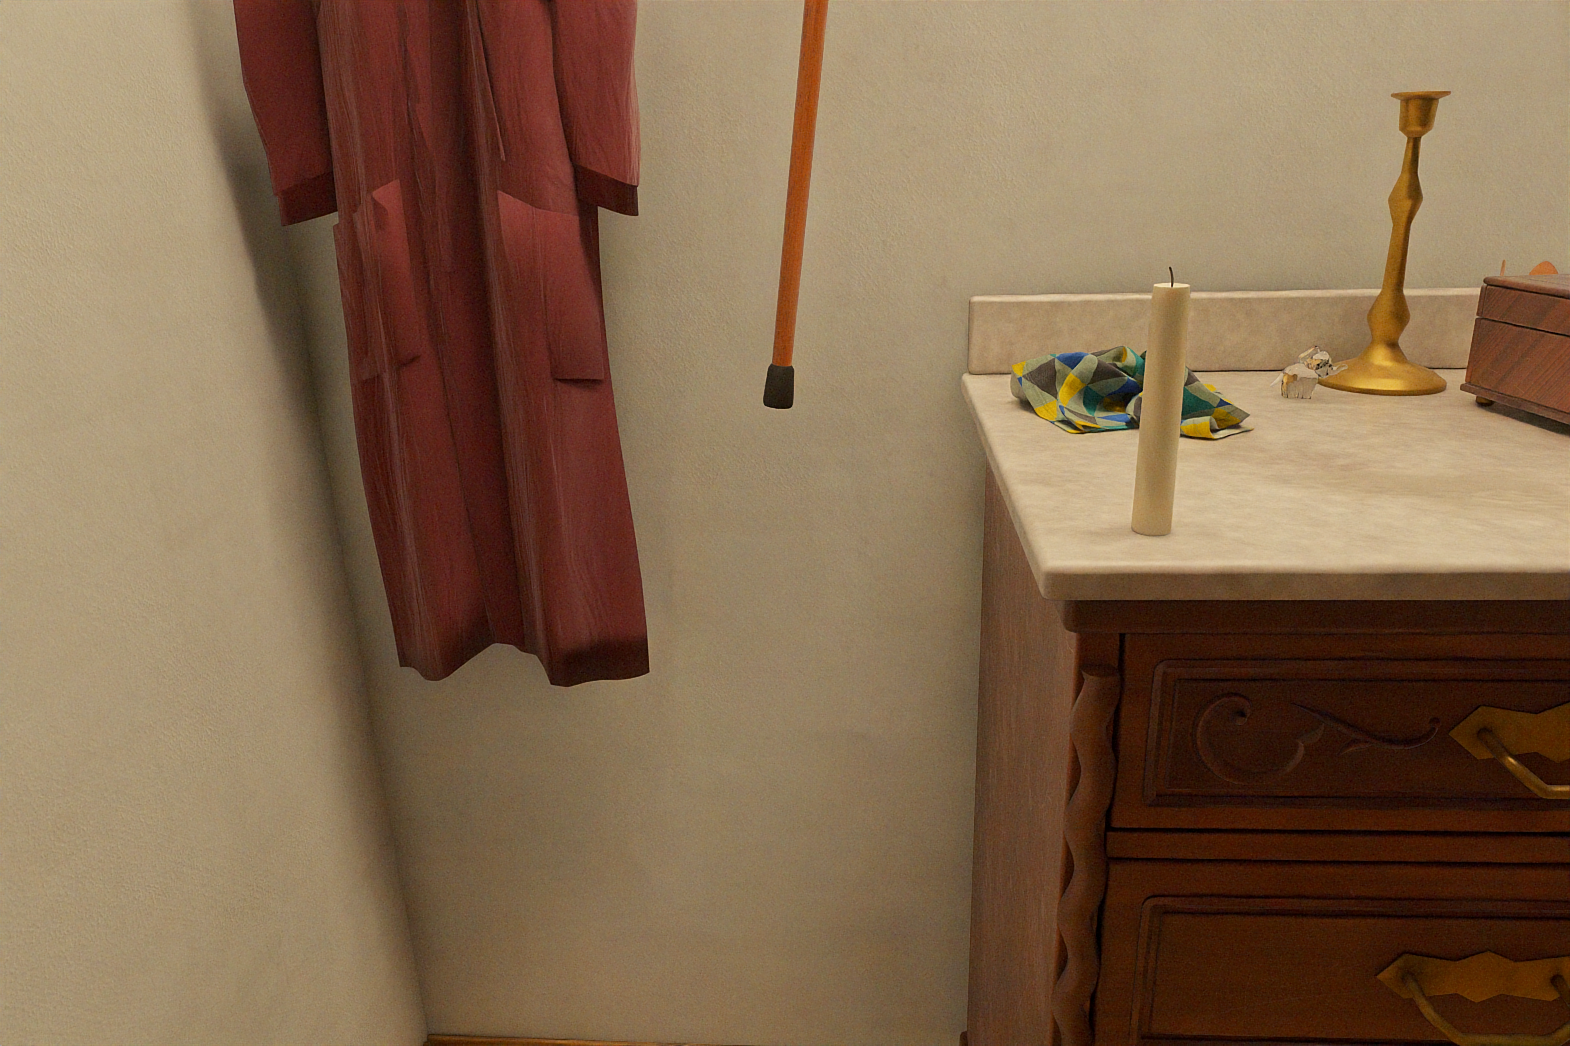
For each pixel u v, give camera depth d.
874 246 0.994
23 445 0.701
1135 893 0.629
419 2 0.850
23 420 0.701
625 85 0.892
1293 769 0.589
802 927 1.250
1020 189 0.968
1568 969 0.621
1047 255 0.986
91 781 0.762
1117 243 0.978
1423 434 0.747
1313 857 0.613
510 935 1.283
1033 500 0.631
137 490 0.813
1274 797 0.600
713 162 0.979
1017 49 0.931
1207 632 0.559
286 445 1.023
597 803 1.213
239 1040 0.939
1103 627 0.561
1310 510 0.600
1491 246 0.956
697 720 1.169
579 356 0.947
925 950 1.248
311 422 1.070
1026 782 0.765
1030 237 0.981
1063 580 0.536
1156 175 0.957
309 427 1.066
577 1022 1.320
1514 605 0.541
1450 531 0.562
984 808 1.049
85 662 0.757
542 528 0.962
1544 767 0.581
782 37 0.941
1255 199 0.957
